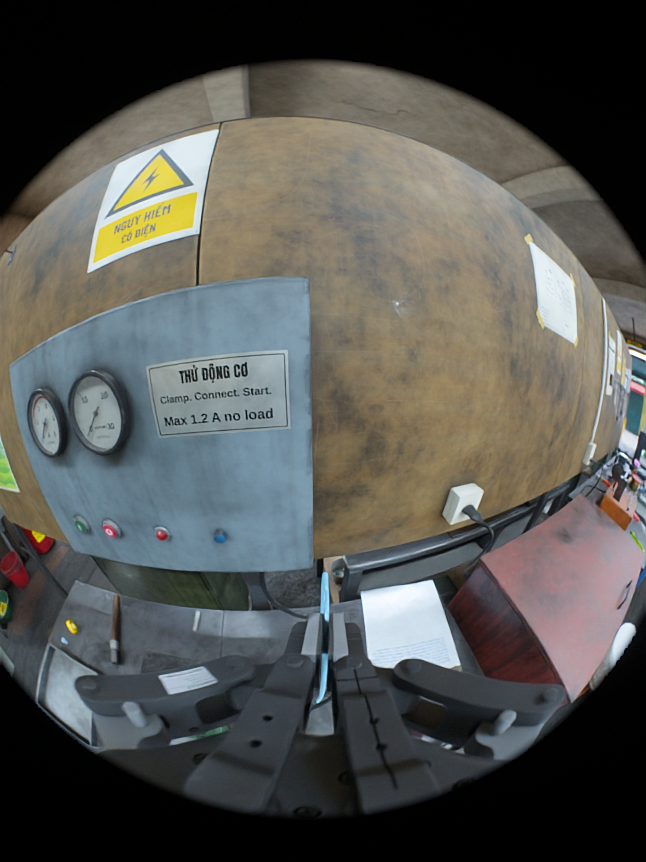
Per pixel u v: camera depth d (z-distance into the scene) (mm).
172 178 147
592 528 326
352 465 360
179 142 102
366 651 375
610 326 309
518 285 265
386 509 406
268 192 191
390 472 375
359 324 281
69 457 188
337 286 259
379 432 344
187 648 354
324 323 276
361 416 331
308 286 169
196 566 270
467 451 385
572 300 272
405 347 299
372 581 673
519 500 494
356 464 360
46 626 443
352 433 339
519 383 346
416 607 467
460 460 390
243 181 176
